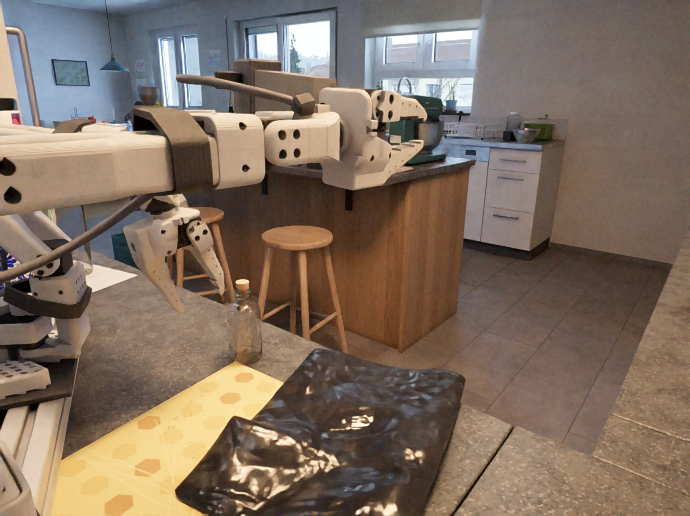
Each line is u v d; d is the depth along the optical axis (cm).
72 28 687.4
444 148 396.9
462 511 37.5
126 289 79.6
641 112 354.9
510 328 268.7
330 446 43.1
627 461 43.0
